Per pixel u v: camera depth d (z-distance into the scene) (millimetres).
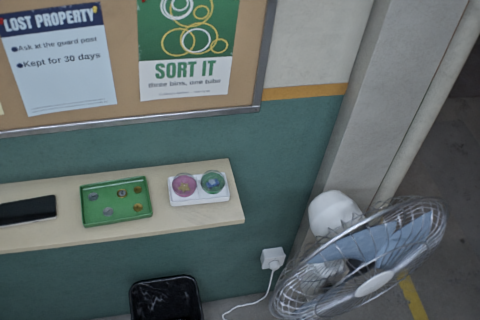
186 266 1709
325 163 1371
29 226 1085
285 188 1461
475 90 3149
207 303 1997
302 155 1351
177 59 978
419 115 1273
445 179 2584
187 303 1841
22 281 1547
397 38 1004
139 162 1216
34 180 1173
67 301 1729
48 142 1087
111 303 1817
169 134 1163
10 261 1437
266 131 1236
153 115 1081
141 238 1497
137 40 920
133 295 1677
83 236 1085
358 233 774
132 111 1062
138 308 1763
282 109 1185
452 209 2450
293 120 1227
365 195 1490
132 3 854
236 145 1252
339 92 1184
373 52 1023
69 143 1106
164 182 1210
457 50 1094
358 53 1092
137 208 1144
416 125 1300
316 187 1463
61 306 1751
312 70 1107
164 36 927
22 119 1000
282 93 1142
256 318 1973
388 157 1354
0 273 1479
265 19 945
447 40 1040
